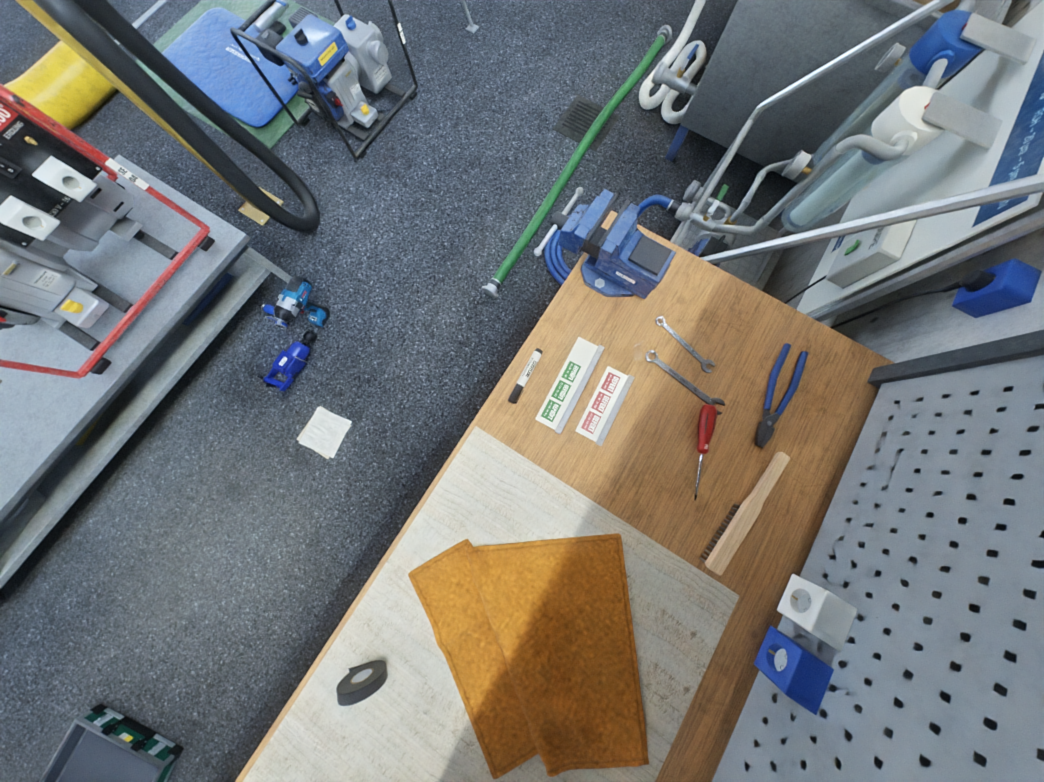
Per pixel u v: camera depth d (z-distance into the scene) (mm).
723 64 1378
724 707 602
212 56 1970
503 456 686
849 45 1152
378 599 634
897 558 502
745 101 1444
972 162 700
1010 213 556
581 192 739
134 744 1262
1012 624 371
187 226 1306
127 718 1329
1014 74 734
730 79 1408
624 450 691
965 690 374
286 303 1432
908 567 484
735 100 1460
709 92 1487
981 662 375
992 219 581
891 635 459
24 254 1018
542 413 702
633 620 628
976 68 876
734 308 753
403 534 658
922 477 533
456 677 605
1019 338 506
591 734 585
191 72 1947
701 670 612
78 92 1796
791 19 1174
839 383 720
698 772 583
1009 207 564
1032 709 330
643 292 715
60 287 1097
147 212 1318
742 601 636
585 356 729
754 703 572
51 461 1150
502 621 605
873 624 484
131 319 1187
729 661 616
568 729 579
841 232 700
